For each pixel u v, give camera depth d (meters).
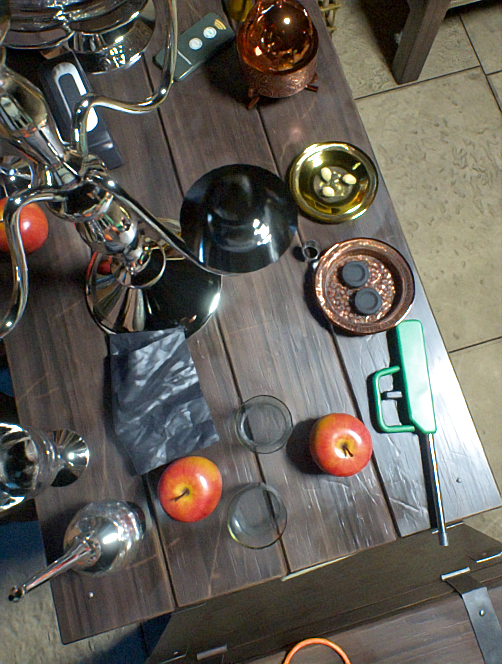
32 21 0.501
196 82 0.658
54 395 0.577
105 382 0.580
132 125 0.646
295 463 0.560
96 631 0.527
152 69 0.662
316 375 0.580
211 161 0.635
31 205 0.569
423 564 0.860
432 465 0.546
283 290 0.601
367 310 0.580
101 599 0.534
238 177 0.236
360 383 0.578
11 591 0.317
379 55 1.375
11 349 0.588
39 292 0.602
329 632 0.709
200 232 0.256
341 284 0.598
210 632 0.841
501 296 1.236
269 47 0.552
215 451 0.564
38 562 1.121
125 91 0.656
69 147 0.326
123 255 0.454
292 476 0.558
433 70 1.364
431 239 1.267
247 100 0.652
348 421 0.514
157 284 0.549
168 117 0.648
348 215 0.609
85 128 0.332
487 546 0.854
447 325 1.223
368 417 0.570
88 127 0.571
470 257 1.257
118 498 0.554
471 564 0.797
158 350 0.546
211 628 0.858
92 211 0.355
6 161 0.628
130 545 0.468
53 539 0.546
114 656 1.082
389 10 1.404
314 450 0.513
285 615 0.816
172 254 0.566
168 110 0.650
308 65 0.581
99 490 0.556
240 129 0.644
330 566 1.003
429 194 1.292
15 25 0.496
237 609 0.914
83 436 0.568
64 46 0.653
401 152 1.316
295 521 0.548
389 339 0.588
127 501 0.550
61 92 0.580
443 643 0.685
